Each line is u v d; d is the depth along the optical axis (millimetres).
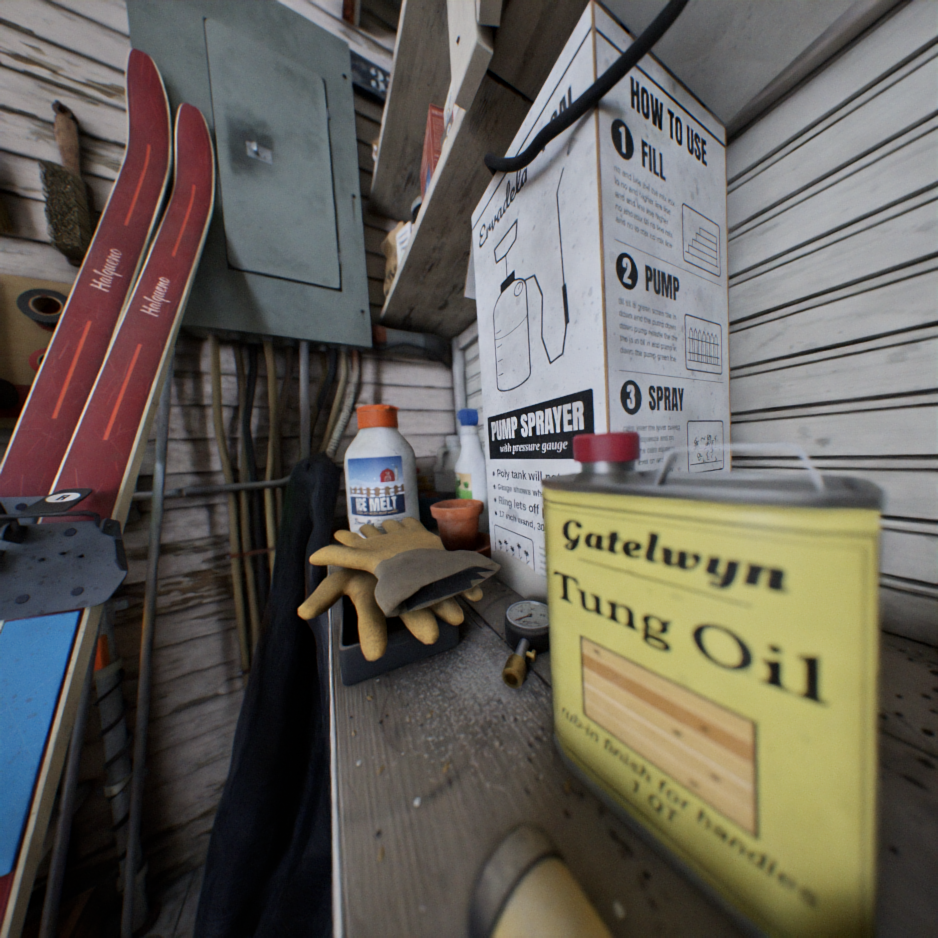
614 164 212
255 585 668
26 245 511
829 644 82
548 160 246
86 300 392
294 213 614
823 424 266
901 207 223
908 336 224
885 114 226
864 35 232
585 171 214
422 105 557
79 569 275
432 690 210
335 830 135
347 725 187
